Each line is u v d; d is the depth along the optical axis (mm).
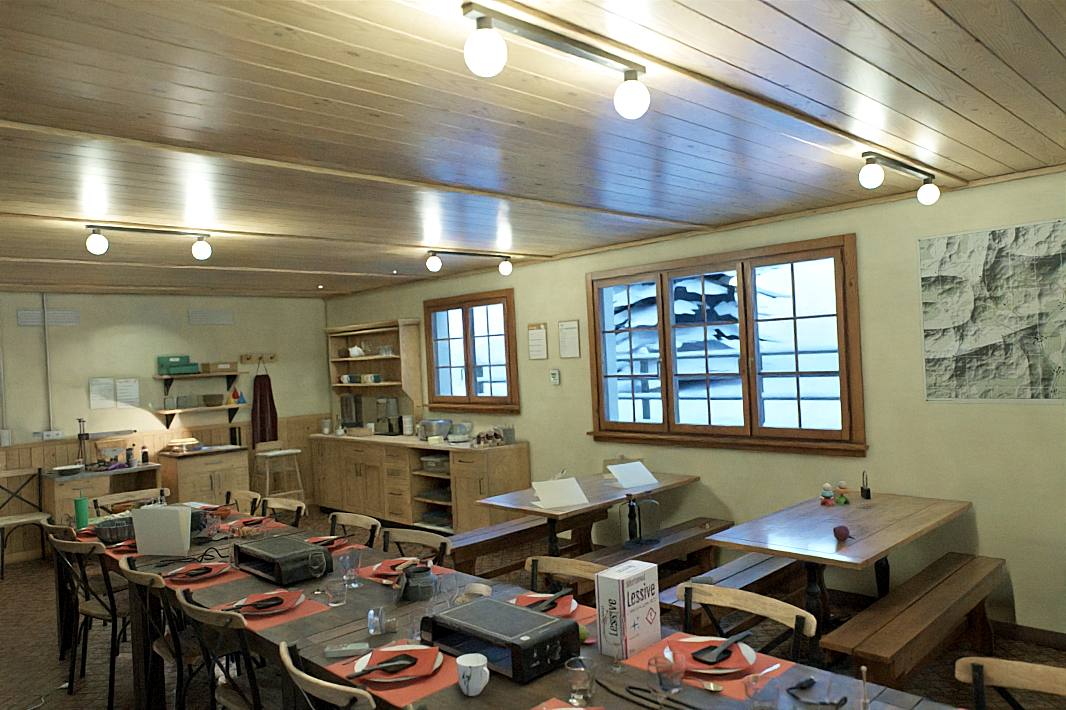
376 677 2139
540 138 2923
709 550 5146
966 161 3689
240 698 2815
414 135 2802
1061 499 3948
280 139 2767
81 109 2353
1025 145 3427
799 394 4941
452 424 7377
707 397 5441
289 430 8929
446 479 7577
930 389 4381
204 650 2908
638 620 2284
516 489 6687
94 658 4529
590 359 6209
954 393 4290
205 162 3022
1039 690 1837
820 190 4221
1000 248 4099
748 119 2814
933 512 3994
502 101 2477
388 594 2981
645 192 4034
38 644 4817
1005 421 4117
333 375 8822
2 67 2008
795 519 3994
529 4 1801
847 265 4668
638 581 2291
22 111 2344
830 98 2618
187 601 2887
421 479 7365
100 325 7569
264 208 3951
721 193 4165
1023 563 4083
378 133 2755
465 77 2249
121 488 7652
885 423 4572
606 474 5754
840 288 4699
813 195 4357
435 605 2820
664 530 5120
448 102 2460
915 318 4426
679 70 2246
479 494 6538
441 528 7005
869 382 4631
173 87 2210
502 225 4831
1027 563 4070
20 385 7084
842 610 4696
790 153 3364
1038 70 2440
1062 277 3903
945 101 2717
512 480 6657
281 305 8912
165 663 4395
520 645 2090
